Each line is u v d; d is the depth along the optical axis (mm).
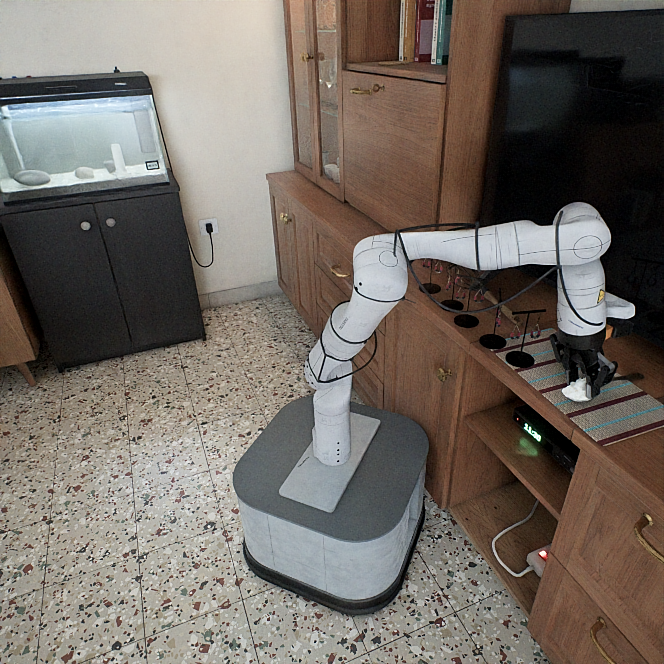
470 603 1318
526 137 1175
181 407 2039
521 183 1223
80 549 1490
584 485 896
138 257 2140
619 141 958
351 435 1428
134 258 2135
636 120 917
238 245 2664
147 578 1405
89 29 2004
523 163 1202
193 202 2472
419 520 1478
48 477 1736
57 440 1894
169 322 2332
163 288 2245
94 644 1257
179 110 2260
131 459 1798
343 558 1192
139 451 1831
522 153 1198
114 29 2035
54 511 1611
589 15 959
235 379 2191
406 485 1280
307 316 2370
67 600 1357
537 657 1202
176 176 2386
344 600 1275
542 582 1079
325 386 1185
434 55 1591
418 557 1436
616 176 980
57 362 2221
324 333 1043
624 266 1007
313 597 1319
